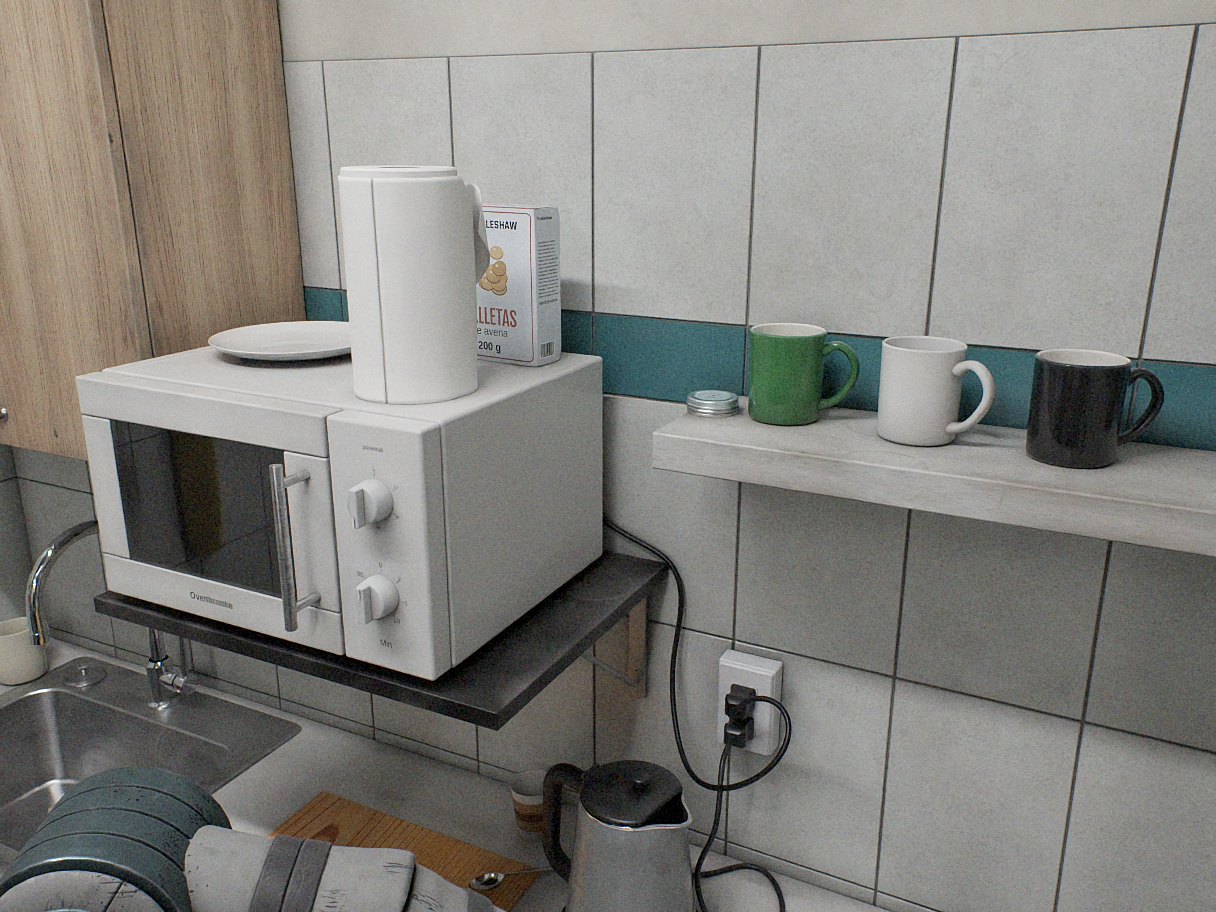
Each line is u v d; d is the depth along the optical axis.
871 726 1.239
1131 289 0.988
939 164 1.036
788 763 1.306
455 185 0.971
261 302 1.396
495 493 1.041
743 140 1.120
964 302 1.060
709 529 1.268
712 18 1.105
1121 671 1.088
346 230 0.969
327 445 0.977
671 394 1.243
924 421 0.989
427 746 1.600
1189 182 0.945
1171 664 1.063
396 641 0.999
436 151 1.303
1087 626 1.091
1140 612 1.063
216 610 1.111
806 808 1.312
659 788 1.164
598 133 1.196
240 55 1.311
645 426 1.271
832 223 1.100
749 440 1.021
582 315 1.269
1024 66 0.980
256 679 1.746
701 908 1.218
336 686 1.659
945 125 1.025
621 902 1.131
